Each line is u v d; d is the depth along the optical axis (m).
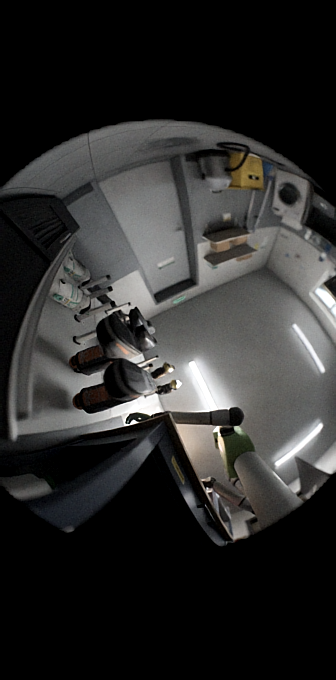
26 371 0.147
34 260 0.221
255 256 2.078
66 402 0.400
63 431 0.397
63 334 0.562
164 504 0.181
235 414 0.413
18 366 0.136
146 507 0.181
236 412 0.417
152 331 1.555
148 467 0.253
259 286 2.316
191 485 0.264
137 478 0.240
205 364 2.029
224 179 0.548
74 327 0.677
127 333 0.482
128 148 0.197
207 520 0.144
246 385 1.692
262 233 1.552
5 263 0.126
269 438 1.207
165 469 0.242
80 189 0.546
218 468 1.244
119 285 1.732
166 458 0.266
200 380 1.891
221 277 2.383
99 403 0.397
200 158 0.424
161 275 2.134
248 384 1.688
